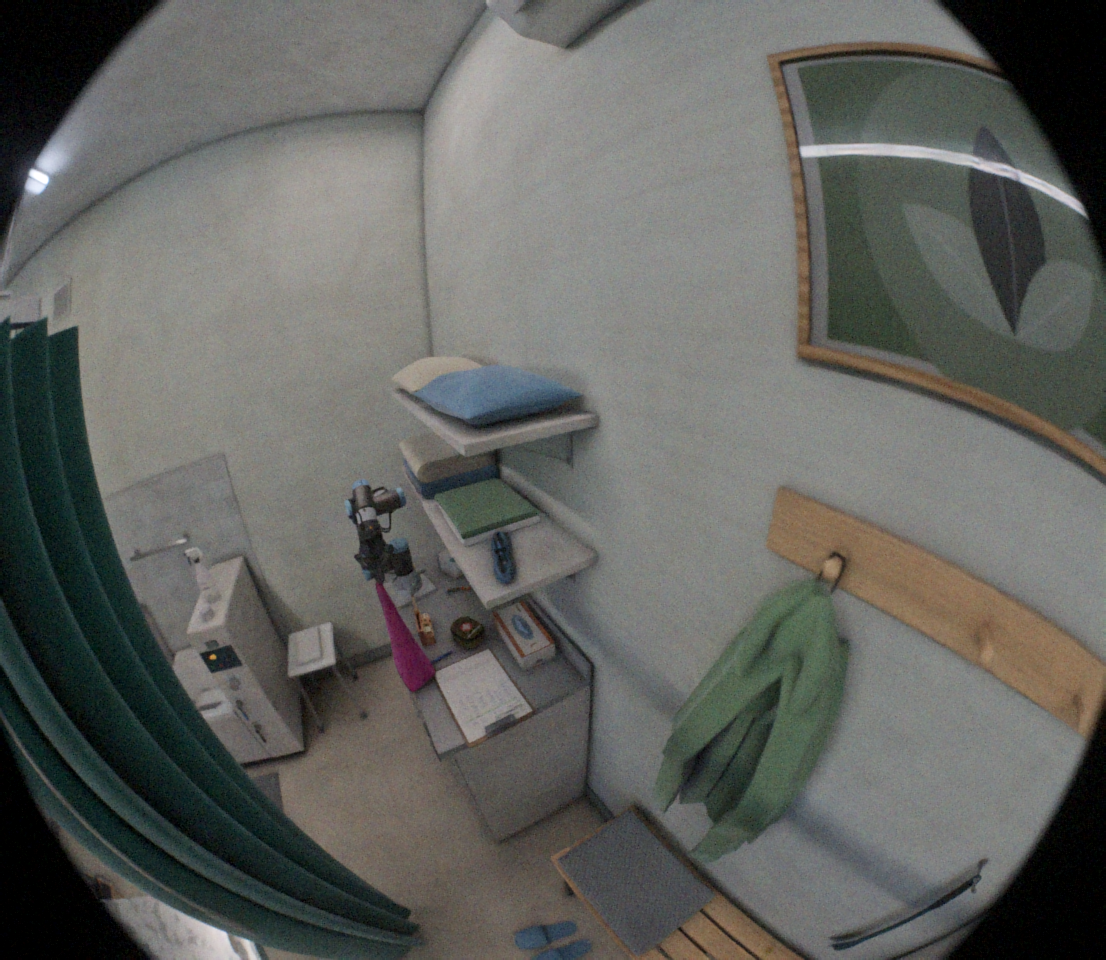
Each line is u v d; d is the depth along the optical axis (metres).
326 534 1.853
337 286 1.524
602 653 1.022
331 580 1.932
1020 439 0.146
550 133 0.665
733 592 0.577
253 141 0.954
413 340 1.829
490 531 1.018
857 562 0.358
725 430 0.532
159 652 0.339
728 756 0.499
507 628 1.226
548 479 1.071
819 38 0.151
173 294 1.014
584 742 1.224
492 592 0.813
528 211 0.832
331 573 1.922
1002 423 0.167
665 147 0.450
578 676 1.102
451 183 1.227
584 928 0.817
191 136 0.642
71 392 0.180
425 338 1.860
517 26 0.430
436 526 1.100
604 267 0.667
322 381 1.632
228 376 1.336
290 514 1.709
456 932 0.782
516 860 1.126
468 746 0.876
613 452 0.789
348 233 1.457
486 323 1.208
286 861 0.352
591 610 1.023
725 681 0.455
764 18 0.188
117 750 0.145
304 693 1.568
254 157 1.002
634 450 0.730
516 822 1.211
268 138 0.997
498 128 0.838
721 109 0.339
